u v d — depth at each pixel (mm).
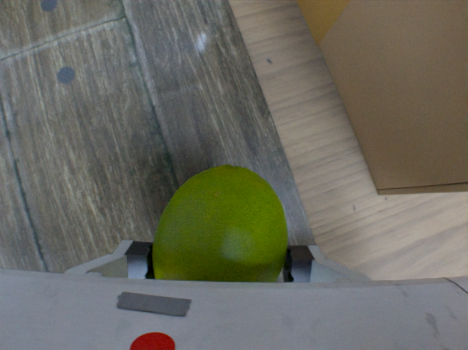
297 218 174
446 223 186
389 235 181
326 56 180
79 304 76
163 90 172
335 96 184
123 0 173
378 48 133
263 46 181
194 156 171
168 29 175
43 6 168
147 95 171
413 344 67
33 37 166
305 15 183
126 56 171
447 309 79
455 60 97
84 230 162
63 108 165
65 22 168
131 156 167
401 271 181
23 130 162
